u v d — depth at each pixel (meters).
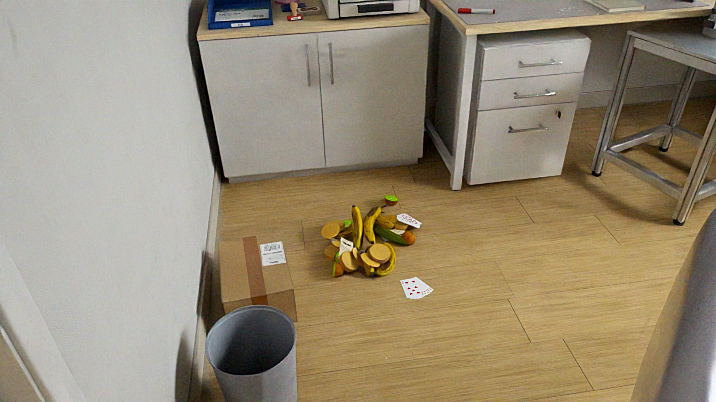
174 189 1.555
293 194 2.382
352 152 2.416
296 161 2.398
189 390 1.463
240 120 2.247
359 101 2.281
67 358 0.763
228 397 1.383
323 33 2.095
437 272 1.950
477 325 1.743
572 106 2.199
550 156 2.324
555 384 1.557
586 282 1.890
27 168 0.708
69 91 0.874
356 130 2.357
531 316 1.769
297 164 2.408
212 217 2.121
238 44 2.070
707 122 2.825
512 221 2.183
